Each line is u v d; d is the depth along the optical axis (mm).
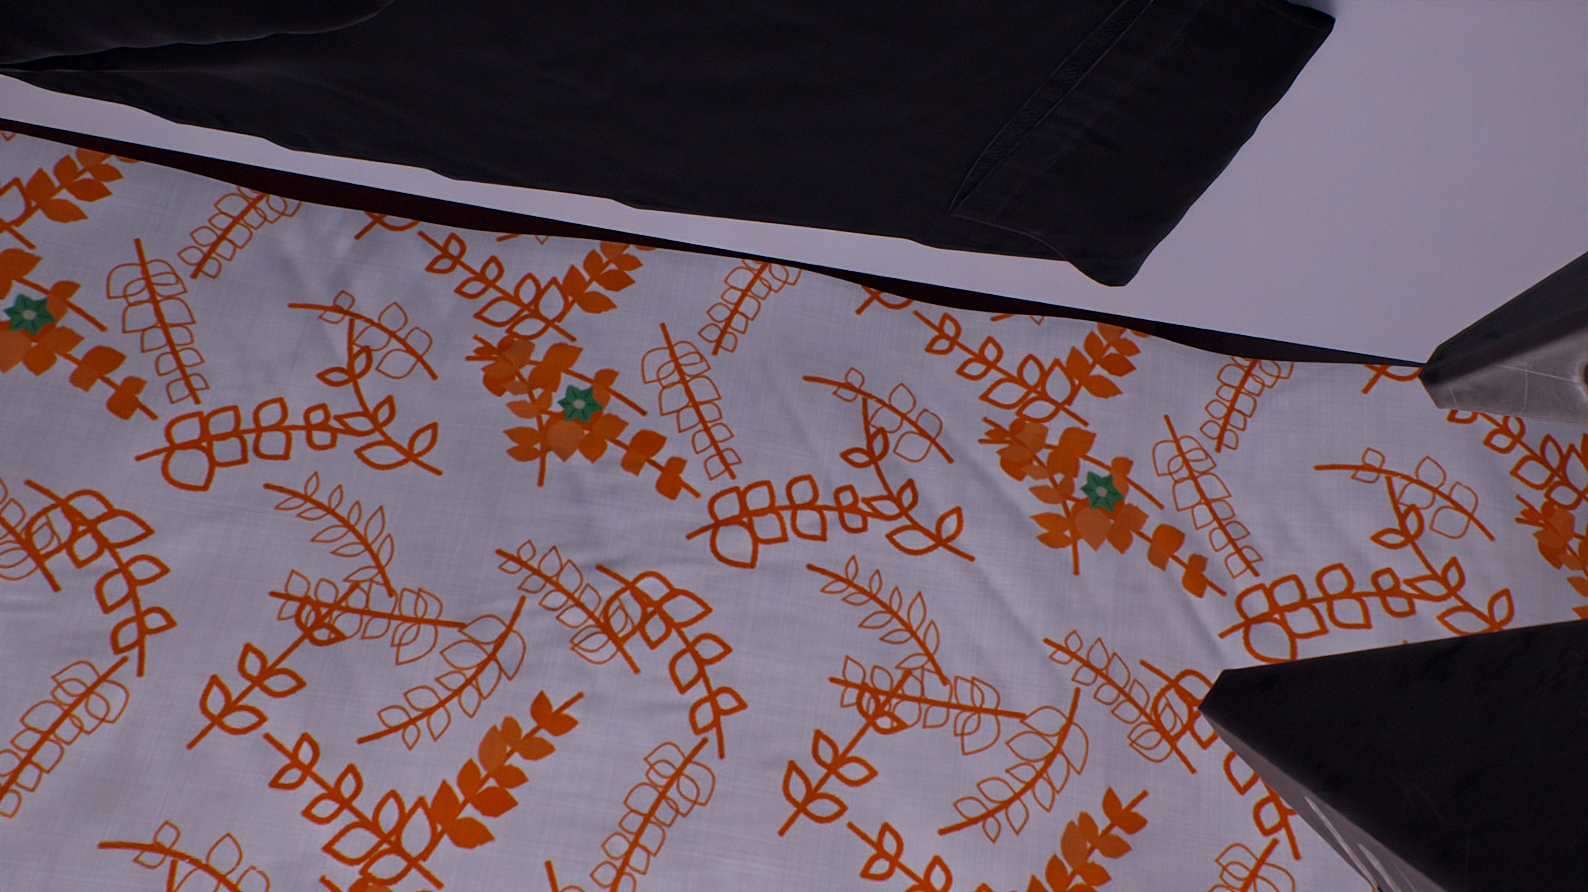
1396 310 621
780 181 587
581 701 578
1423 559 628
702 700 582
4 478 603
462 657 585
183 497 615
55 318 631
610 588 597
